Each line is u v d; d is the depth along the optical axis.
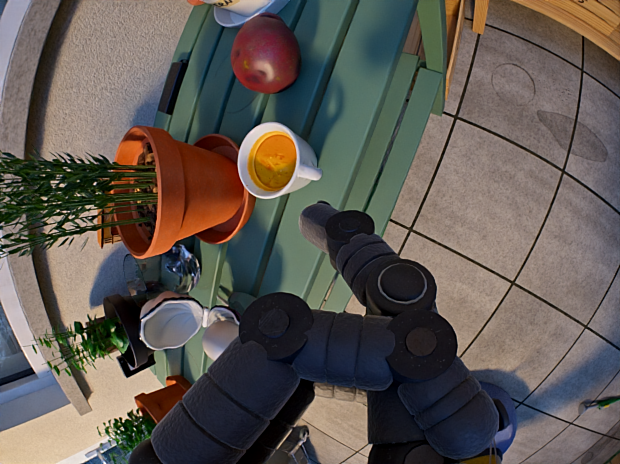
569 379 0.541
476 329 0.772
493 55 0.586
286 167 0.203
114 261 0.426
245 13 0.224
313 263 0.246
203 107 0.295
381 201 0.553
